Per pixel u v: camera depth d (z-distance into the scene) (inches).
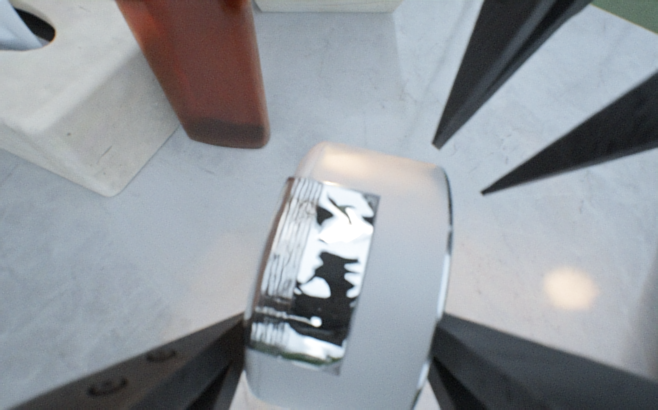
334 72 15.60
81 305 9.95
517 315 10.64
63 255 10.64
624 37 18.50
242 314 3.83
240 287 10.51
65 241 10.86
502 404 2.09
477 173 13.28
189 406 3.00
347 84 15.27
